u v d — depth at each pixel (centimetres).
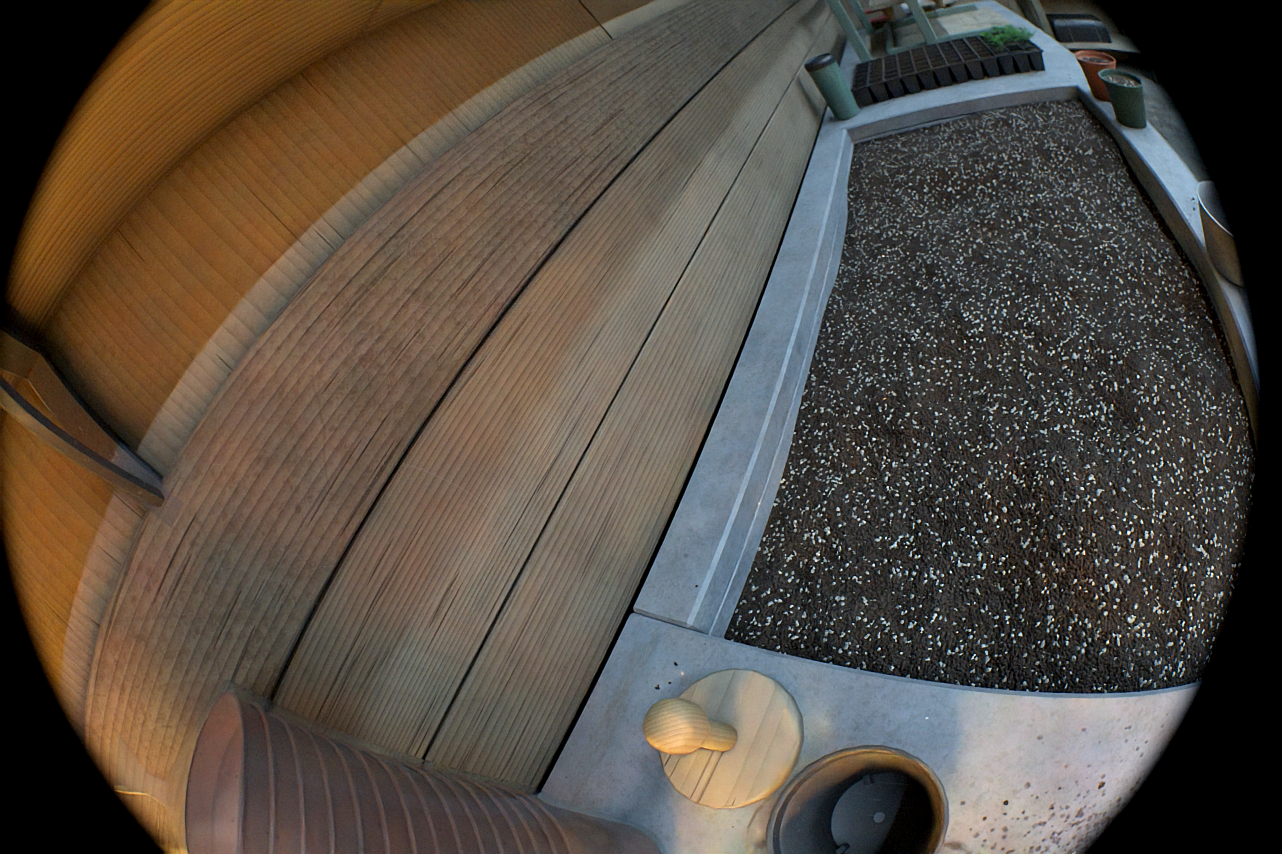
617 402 49.2
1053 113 55.3
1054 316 41.4
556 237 44.2
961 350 49.5
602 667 49.1
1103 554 24.9
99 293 18.0
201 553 22.4
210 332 25.0
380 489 32.4
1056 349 39.5
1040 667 24.8
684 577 47.8
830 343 64.4
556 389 43.9
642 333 52.0
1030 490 34.1
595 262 47.6
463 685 35.7
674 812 31.3
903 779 23.3
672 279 55.9
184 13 8.8
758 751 30.2
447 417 36.4
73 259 14.2
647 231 53.2
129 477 17.4
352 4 23.0
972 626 32.3
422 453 34.8
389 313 33.0
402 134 34.9
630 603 52.5
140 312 20.8
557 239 44.3
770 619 46.4
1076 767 15.0
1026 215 52.8
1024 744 19.3
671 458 54.5
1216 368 21.0
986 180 62.4
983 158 62.6
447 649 34.9
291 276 29.3
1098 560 25.1
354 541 30.9
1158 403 26.4
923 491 44.1
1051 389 38.5
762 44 83.6
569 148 45.4
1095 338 35.8
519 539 40.5
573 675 43.6
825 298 69.5
